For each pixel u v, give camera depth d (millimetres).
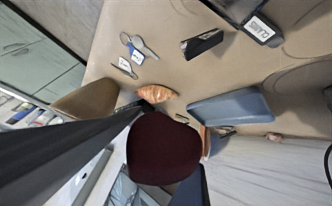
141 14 143
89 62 285
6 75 922
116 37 188
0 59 917
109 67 271
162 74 224
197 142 64
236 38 128
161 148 57
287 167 231
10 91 909
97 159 805
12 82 938
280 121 215
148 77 249
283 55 126
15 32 1015
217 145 357
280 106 186
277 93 168
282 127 227
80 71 1357
